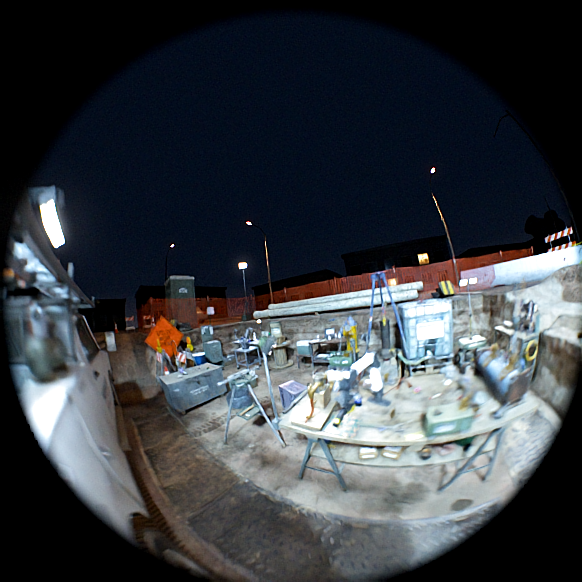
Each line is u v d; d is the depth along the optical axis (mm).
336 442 1199
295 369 4341
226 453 1372
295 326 5724
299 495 801
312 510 612
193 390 2416
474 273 4000
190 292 6201
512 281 2309
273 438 1712
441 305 2157
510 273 2408
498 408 319
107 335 1463
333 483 901
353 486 811
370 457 888
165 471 797
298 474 1078
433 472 590
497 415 299
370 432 758
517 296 1291
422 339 2333
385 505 487
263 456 1371
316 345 5161
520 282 1967
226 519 447
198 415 2172
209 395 2669
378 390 1023
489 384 564
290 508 647
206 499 622
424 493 424
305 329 5511
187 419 1995
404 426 702
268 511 609
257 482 966
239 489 842
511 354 413
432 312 2263
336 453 1050
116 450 387
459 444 556
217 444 1520
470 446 440
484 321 2432
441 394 834
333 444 1178
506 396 320
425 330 2308
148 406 2099
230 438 1680
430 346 2413
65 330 429
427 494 397
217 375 2946
